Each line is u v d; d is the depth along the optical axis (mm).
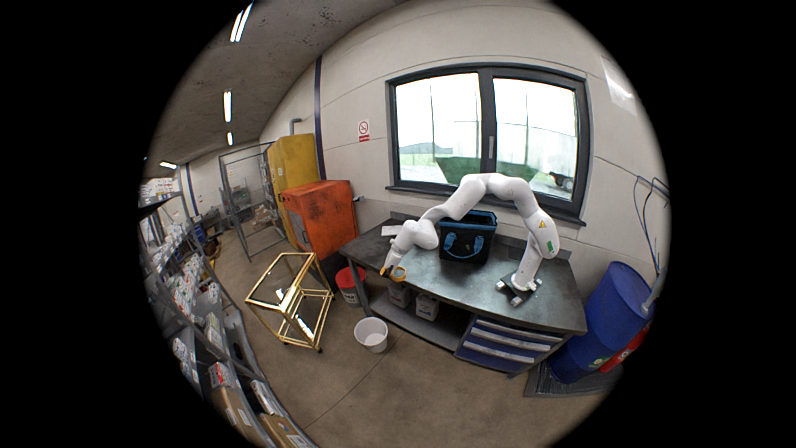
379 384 843
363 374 919
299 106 1824
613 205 415
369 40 853
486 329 672
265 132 3364
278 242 2718
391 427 485
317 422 410
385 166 1388
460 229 824
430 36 641
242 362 578
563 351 508
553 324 407
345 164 1675
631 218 293
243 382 394
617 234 418
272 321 1241
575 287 525
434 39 646
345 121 1434
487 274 786
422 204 1331
